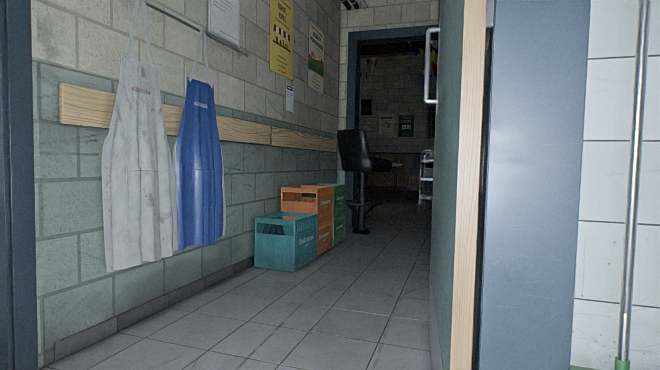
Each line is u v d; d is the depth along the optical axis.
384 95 11.355
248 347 1.565
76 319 1.499
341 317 1.889
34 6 1.308
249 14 2.614
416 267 2.835
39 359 1.370
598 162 0.984
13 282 1.266
